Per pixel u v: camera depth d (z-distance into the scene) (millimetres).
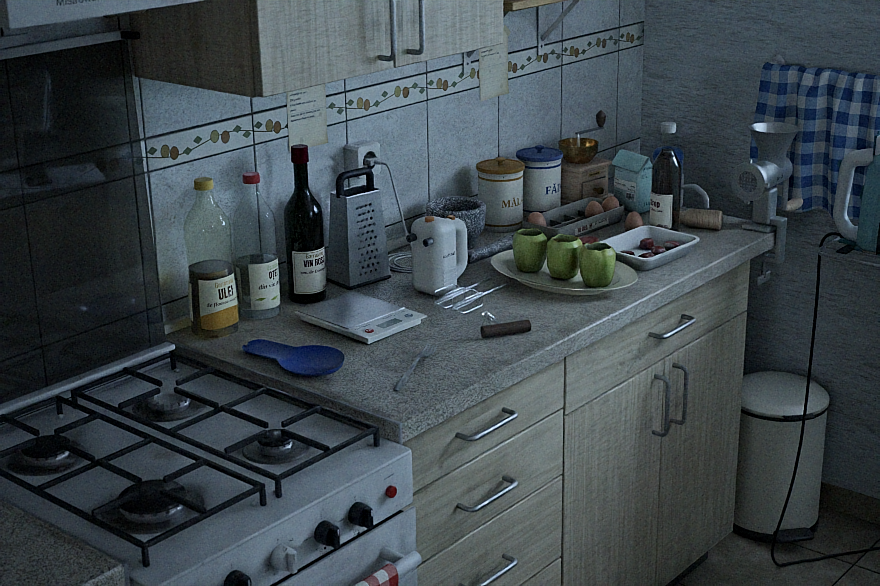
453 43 2427
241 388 2284
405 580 2109
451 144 2990
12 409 2149
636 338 2679
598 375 2594
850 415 3425
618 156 3135
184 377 2232
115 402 2238
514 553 2493
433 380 2234
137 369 2297
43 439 2057
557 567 2626
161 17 2202
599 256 2587
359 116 2741
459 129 3001
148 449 2072
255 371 2280
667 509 2941
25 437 2118
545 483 2526
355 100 2722
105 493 1941
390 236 2895
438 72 2904
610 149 3501
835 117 3124
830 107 3153
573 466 2593
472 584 2406
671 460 2907
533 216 2930
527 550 2526
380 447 2066
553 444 2520
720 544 3374
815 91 3139
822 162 3211
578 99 3339
